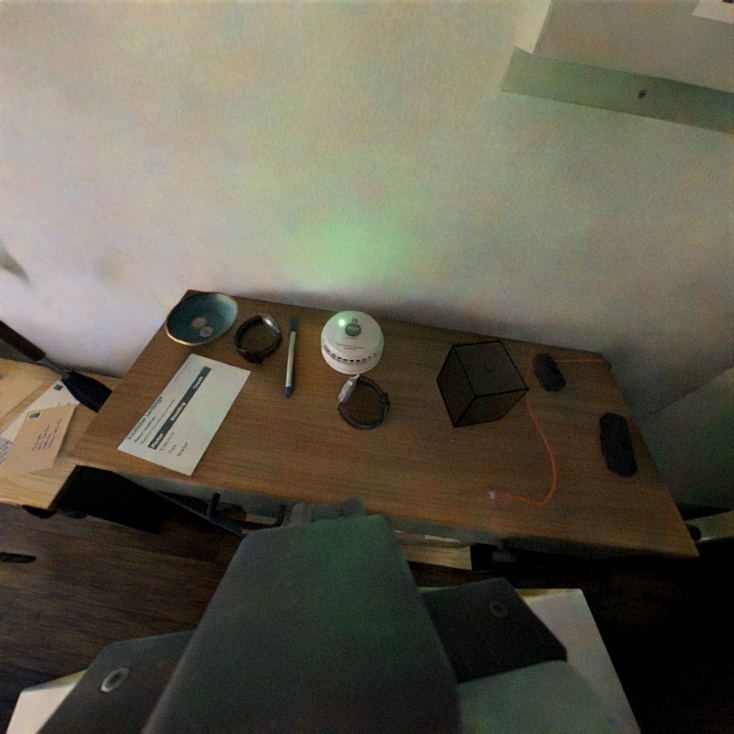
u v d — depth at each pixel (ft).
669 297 1.369
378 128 1.014
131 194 1.311
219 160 1.158
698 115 0.852
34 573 2.802
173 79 0.971
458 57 0.851
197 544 3.087
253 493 1.062
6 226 1.530
